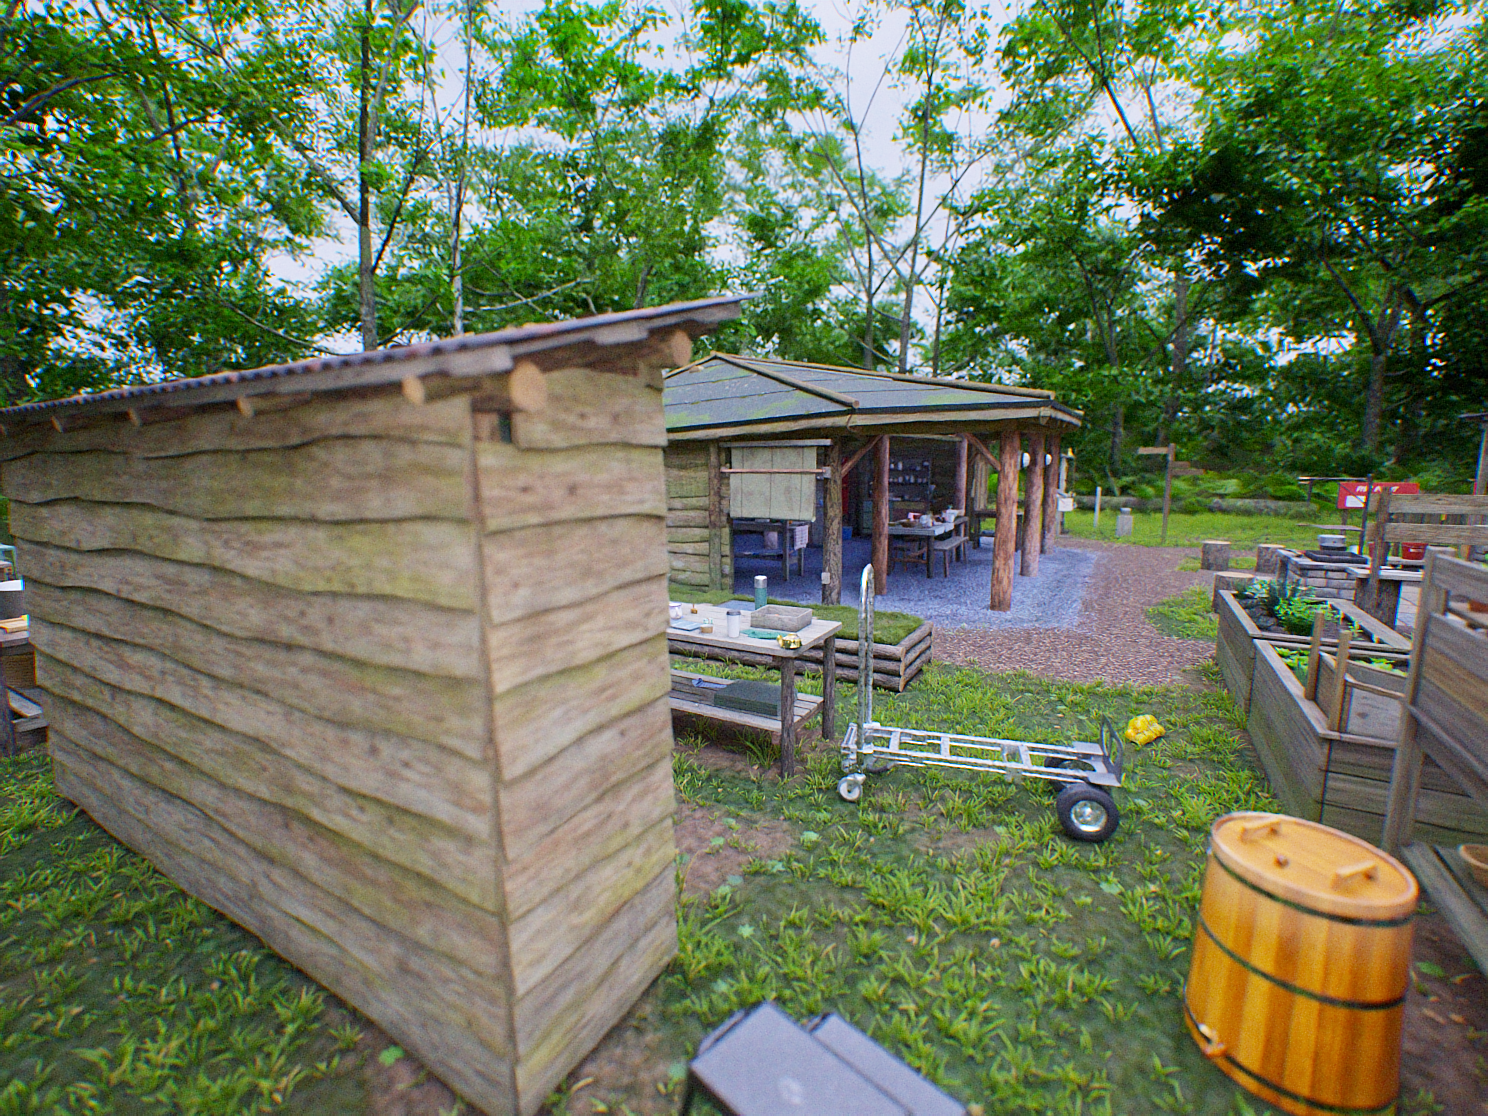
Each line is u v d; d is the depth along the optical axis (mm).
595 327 1530
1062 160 16948
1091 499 19264
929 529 9297
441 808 1634
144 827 2784
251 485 1916
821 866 2817
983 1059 1906
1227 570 10130
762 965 2264
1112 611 7470
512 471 1509
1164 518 12991
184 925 2479
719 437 7685
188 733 2402
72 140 12435
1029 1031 1998
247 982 2206
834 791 3453
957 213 36611
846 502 15024
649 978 2108
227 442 1945
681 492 8281
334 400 1707
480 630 1488
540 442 1560
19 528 3089
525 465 1542
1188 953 2309
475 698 1525
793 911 2495
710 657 5753
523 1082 1670
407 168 12712
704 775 3632
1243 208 17761
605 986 1934
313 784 1971
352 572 1700
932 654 5715
